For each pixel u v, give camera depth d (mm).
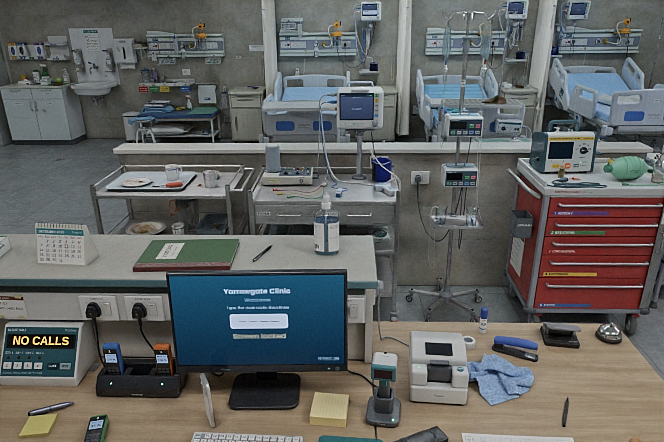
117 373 1614
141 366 1640
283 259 1706
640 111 5701
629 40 7269
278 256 1727
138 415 1534
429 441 1402
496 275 3706
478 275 3712
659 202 2838
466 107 5280
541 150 3039
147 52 7754
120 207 5337
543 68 7234
